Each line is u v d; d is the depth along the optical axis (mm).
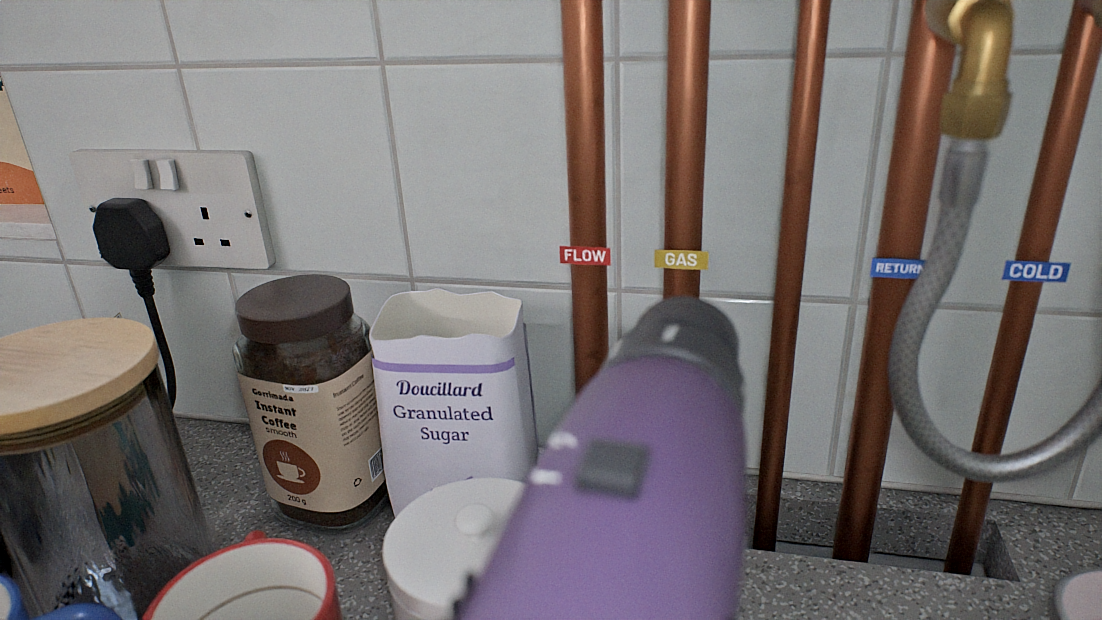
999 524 501
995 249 455
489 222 521
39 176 591
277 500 525
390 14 476
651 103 463
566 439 208
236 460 605
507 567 170
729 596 180
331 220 549
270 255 567
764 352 517
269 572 385
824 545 574
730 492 204
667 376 234
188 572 362
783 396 462
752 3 427
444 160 509
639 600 157
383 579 483
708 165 471
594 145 420
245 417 651
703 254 430
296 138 527
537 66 469
